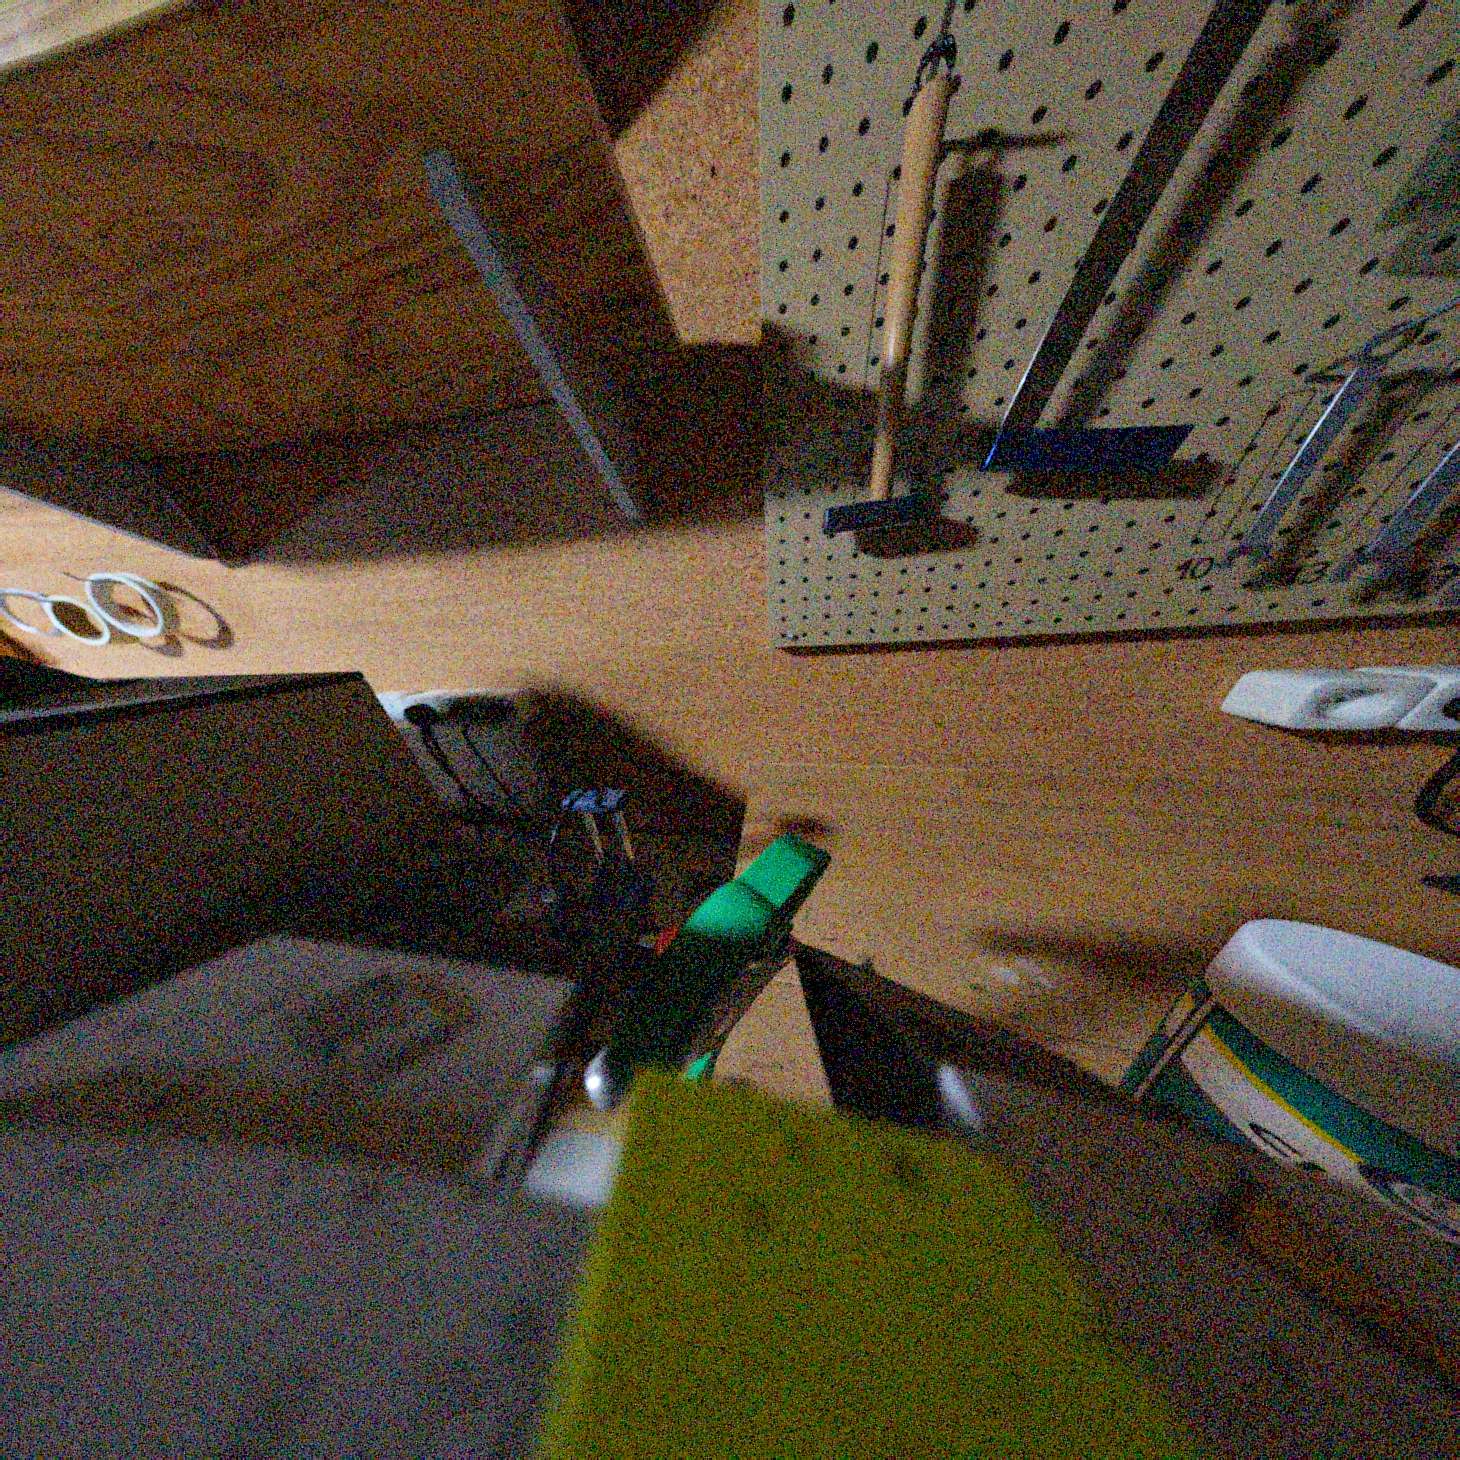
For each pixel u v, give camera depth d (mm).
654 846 629
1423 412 285
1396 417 287
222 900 312
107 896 268
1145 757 448
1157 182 242
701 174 304
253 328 292
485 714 513
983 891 354
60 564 609
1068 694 429
